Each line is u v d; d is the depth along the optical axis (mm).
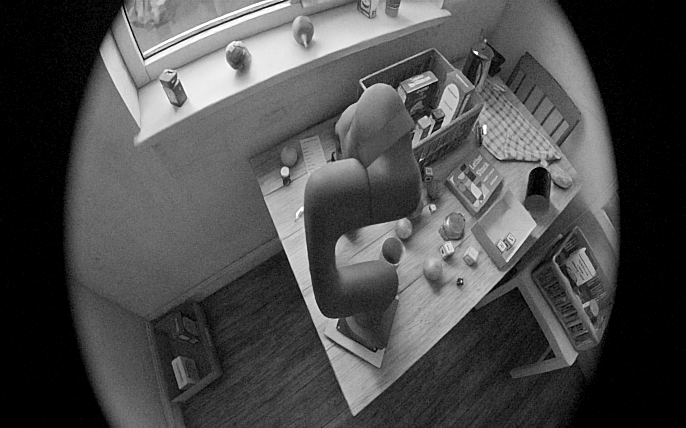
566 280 946
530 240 863
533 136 1071
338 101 1031
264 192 874
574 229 1046
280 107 891
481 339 1446
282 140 1003
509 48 1243
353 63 939
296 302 1473
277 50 799
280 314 1442
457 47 1213
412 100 958
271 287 1498
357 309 470
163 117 669
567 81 1027
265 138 947
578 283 1040
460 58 1294
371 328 637
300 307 1464
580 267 1009
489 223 875
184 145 768
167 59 714
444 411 1292
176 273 1167
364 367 682
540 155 1002
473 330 1464
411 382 1343
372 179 319
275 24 844
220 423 1210
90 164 603
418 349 707
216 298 1452
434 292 773
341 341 693
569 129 1040
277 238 1474
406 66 952
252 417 1235
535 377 1366
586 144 1042
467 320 1486
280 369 1333
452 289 779
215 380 1286
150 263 1015
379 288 467
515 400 1317
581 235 1042
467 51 1283
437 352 1409
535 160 999
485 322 1485
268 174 903
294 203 864
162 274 1109
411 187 328
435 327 733
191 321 1315
